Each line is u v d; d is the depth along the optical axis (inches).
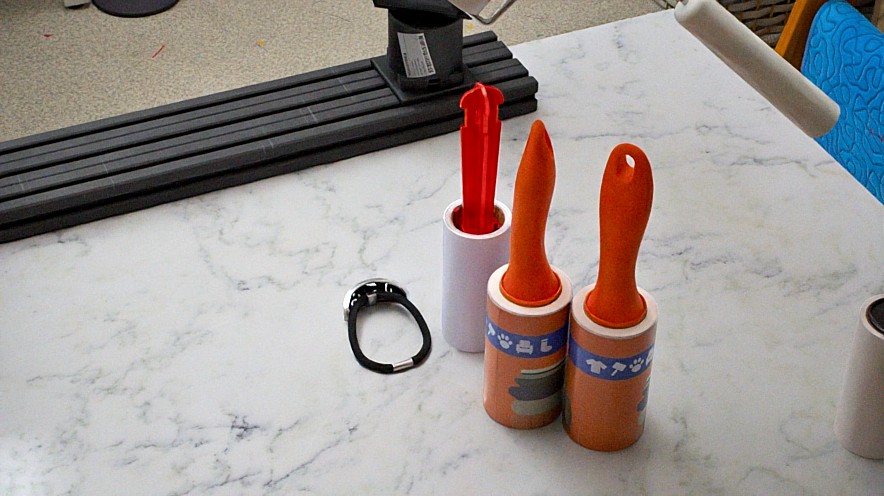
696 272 49.28
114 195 50.43
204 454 43.29
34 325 47.04
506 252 44.74
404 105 53.58
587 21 116.44
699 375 45.87
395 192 52.07
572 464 43.21
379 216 51.12
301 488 42.42
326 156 52.96
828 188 52.57
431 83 53.88
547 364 42.80
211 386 45.24
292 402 44.82
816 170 53.30
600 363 41.66
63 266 49.05
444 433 44.01
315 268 49.16
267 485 42.48
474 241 43.95
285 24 115.53
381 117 53.11
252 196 51.80
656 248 50.12
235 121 53.04
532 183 39.60
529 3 118.20
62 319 47.25
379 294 47.45
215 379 45.46
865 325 41.49
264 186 52.21
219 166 51.43
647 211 39.37
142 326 47.07
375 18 116.32
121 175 50.53
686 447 43.74
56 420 44.16
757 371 46.03
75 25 115.01
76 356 46.08
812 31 80.61
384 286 47.75
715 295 48.49
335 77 55.15
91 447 43.42
